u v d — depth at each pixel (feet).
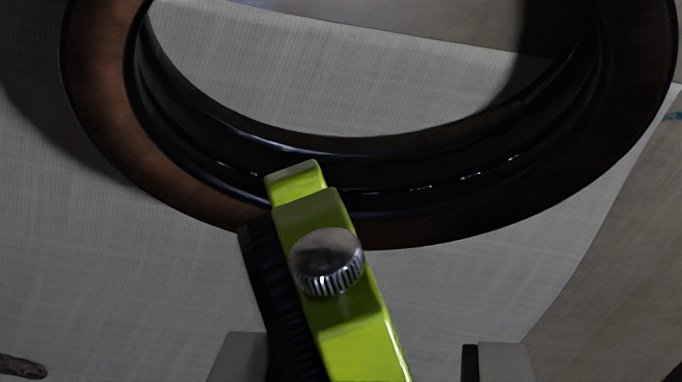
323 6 1.166
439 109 1.264
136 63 1.112
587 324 1.542
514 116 1.235
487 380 0.610
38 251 1.428
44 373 1.591
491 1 1.163
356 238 0.538
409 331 1.547
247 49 1.203
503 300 1.501
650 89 1.118
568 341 1.568
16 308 1.508
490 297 1.497
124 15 1.048
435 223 1.250
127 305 1.504
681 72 1.230
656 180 1.347
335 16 1.175
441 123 1.278
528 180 1.205
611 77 1.107
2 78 1.229
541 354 1.589
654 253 1.440
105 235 1.407
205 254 1.433
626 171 1.334
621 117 1.144
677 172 1.338
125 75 1.099
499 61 1.216
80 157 1.313
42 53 1.205
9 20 1.174
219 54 1.207
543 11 1.172
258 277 0.565
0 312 1.513
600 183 1.347
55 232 1.403
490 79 1.233
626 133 1.159
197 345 1.567
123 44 1.072
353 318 0.534
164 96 1.186
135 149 1.167
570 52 1.183
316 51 1.205
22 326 1.535
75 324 1.533
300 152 1.268
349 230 0.567
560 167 1.192
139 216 1.383
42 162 1.318
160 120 1.163
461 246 1.425
